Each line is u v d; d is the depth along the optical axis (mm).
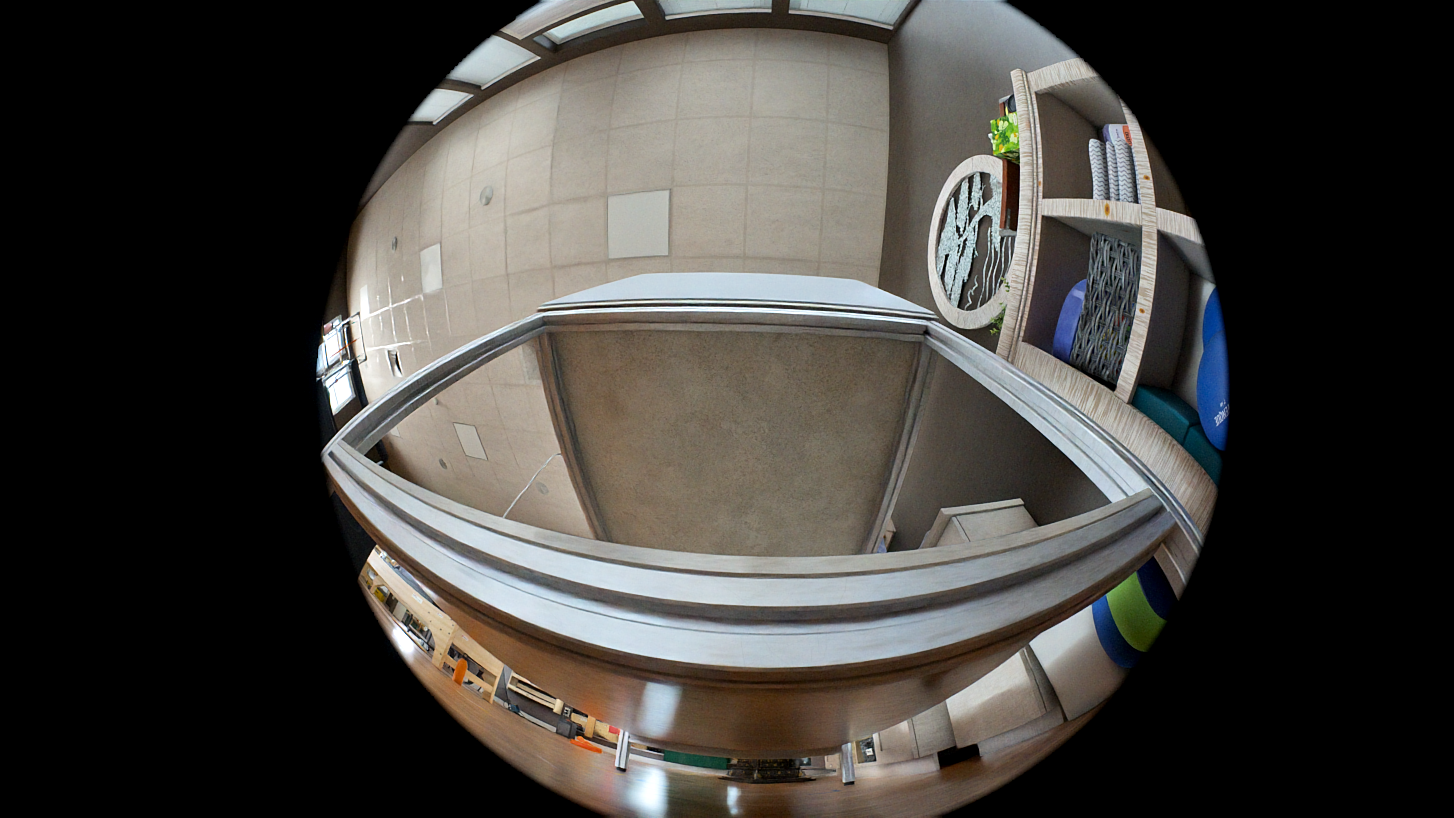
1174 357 305
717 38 1602
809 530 975
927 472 1693
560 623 90
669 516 945
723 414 791
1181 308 258
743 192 2278
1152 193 172
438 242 2126
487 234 2217
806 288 932
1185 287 236
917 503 1772
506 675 1888
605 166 2098
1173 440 213
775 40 1634
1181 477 180
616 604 113
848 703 264
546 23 739
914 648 92
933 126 1365
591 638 88
